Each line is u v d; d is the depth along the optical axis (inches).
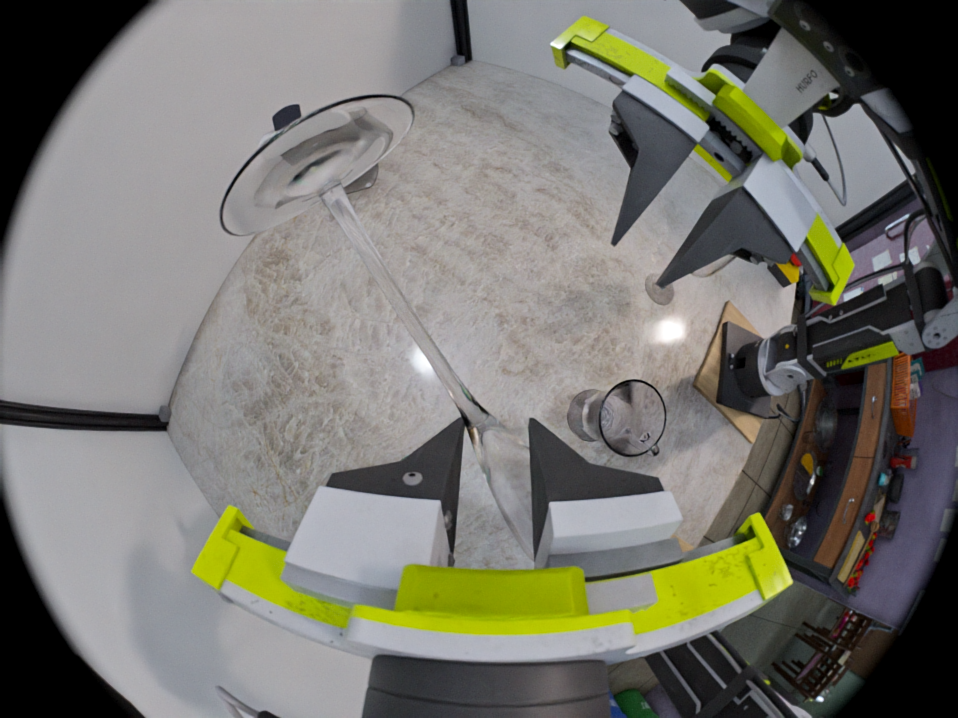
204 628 7.33
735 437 15.91
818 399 38.91
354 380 17.42
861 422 21.64
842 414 36.24
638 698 34.24
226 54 5.47
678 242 17.69
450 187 18.77
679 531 15.40
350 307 17.99
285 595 2.15
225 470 17.08
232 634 8.68
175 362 17.39
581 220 18.09
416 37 15.26
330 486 3.25
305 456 16.99
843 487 21.03
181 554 10.45
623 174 18.51
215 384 17.91
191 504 14.87
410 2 10.94
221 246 16.73
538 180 18.59
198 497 16.15
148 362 14.25
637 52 2.77
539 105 19.75
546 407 16.80
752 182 2.77
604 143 18.97
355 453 16.91
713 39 6.49
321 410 17.30
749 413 15.48
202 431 17.53
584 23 2.73
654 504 2.80
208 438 17.44
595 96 19.28
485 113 19.75
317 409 17.31
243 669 6.88
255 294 18.57
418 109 20.19
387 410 17.13
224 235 16.39
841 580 11.79
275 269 18.71
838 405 39.50
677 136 3.07
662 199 18.17
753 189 2.81
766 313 16.79
